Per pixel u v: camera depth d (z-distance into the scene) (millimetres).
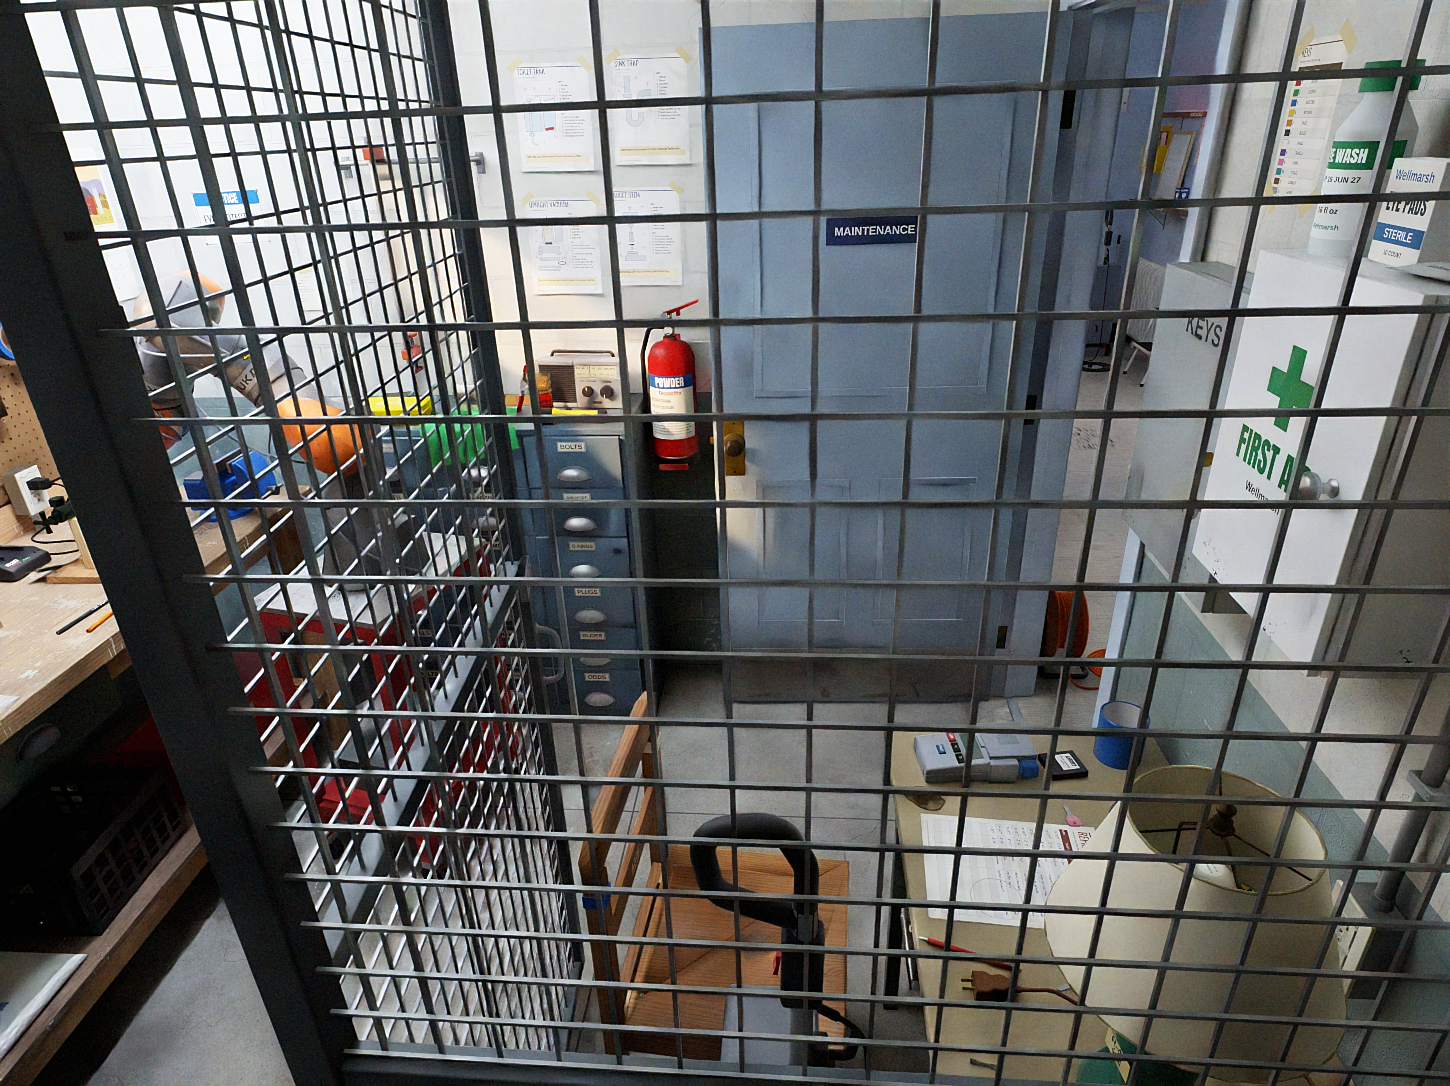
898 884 1806
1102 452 453
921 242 416
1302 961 775
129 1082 1882
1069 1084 688
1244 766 1308
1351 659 915
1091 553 3973
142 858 2069
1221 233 1387
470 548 510
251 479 725
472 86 2475
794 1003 1018
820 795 2609
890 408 2549
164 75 2531
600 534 2635
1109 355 7168
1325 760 1109
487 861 2419
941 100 2197
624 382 459
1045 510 2714
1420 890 940
